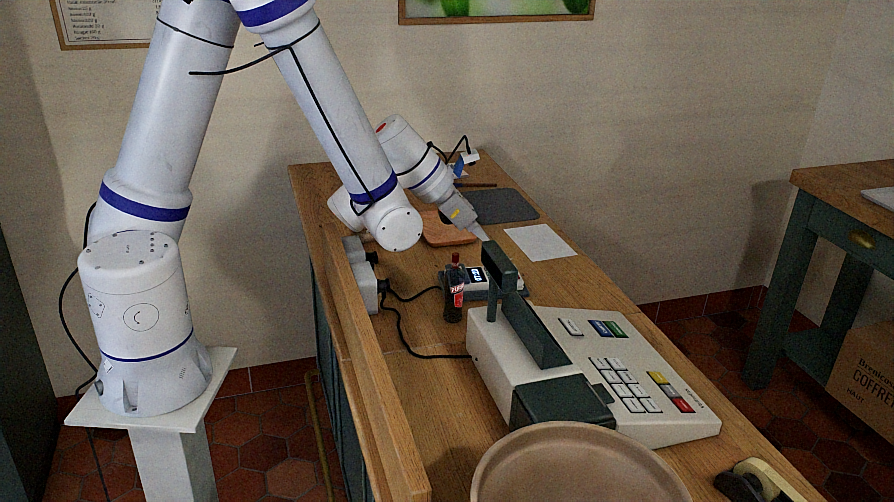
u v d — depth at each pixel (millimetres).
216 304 2342
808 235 2343
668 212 2762
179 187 1255
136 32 1866
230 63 1986
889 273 2041
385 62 2122
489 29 2173
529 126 2382
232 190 2168
